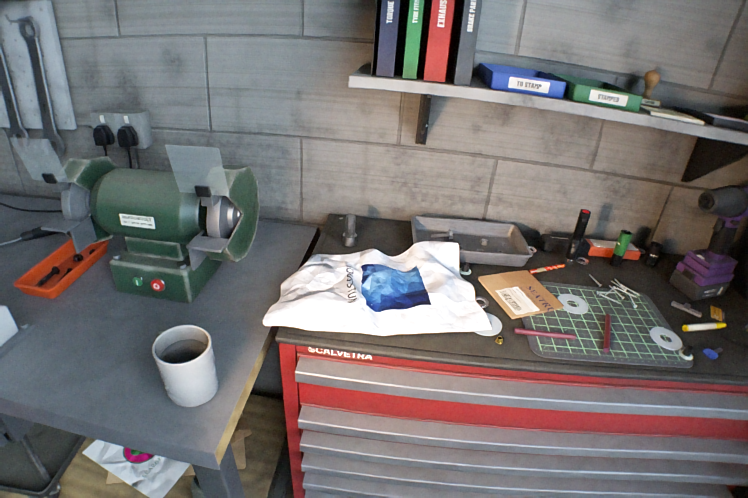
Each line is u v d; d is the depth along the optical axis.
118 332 0.671
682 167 0.873
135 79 0.917
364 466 0.777
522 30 0.782
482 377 0.639
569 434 0.688
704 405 0.591
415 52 0.668
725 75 0.760
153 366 0.615
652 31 0.743
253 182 0.758
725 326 0.707
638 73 0.788
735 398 0.604
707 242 0.957
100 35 0.869
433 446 0.744
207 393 0.558
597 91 0.655
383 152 0.950
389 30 0.655
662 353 0.632
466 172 0.951
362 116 0.913
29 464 0.970
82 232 0.691
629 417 0.658
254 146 0.976
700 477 0.682
